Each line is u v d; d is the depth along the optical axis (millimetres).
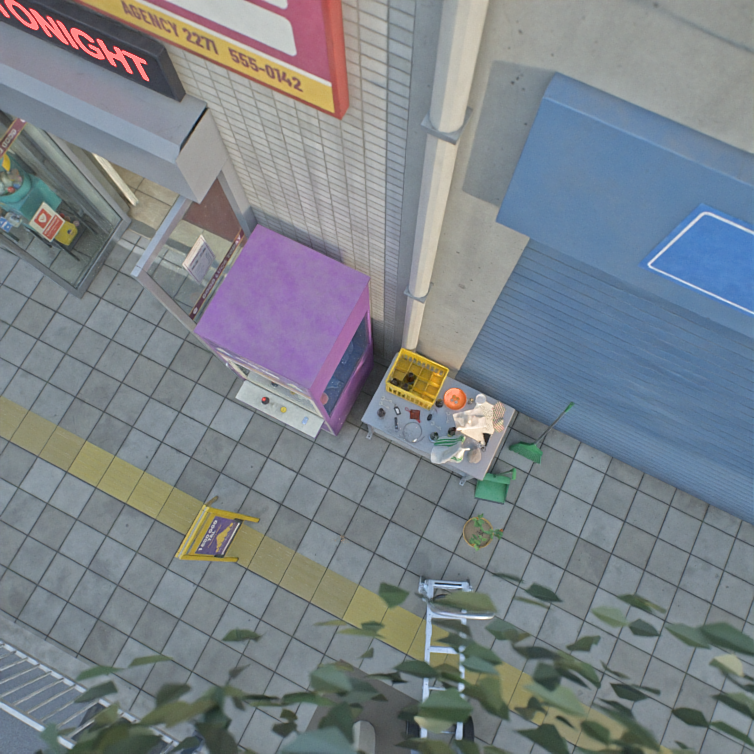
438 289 3009
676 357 2680
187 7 1777
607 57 1333
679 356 2657
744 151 1383
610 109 1408
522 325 3167
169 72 2180
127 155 2552
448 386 4068
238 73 1969
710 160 1378
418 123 1867
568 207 1759
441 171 1862
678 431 3499
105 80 2404
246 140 2517
